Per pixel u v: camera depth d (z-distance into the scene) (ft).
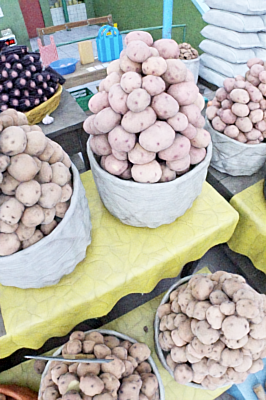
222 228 2.990
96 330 2.818
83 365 1.932
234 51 9.377
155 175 2.186
